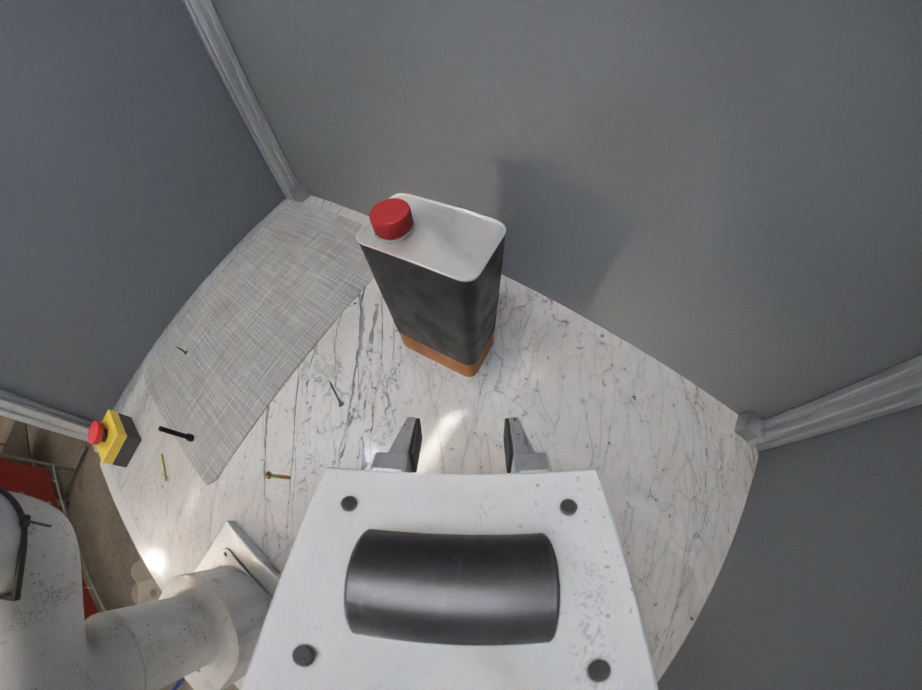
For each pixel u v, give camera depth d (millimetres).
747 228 165
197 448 371
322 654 57
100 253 301
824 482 163
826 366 172
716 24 79
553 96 189
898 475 89
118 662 92
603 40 130
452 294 229
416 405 373
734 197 157
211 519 330
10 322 198
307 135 402
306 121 372
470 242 222
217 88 321
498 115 233
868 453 124
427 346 360
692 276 239
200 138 354
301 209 549
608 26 119
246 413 387
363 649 59
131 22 156
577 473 106
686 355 319
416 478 110
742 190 148
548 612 58
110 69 174
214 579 235
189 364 431
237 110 376
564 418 350
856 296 117
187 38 228
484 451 345
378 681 52
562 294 391
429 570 67
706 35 87
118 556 1021
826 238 116
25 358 232
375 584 64
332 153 413
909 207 58
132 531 324
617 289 321
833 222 105
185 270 462
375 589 64
